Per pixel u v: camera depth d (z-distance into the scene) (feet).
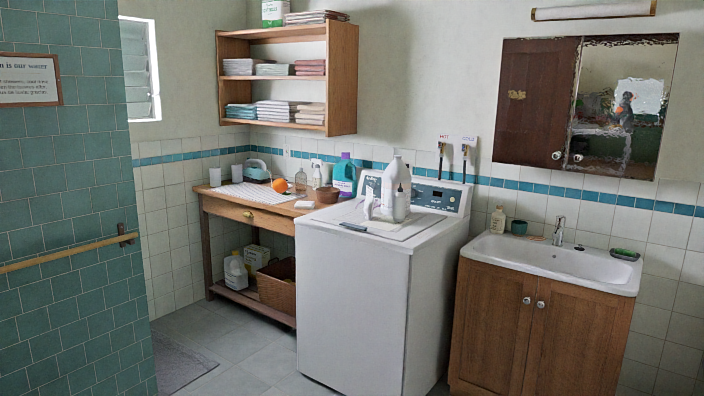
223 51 9.990
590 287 5.710
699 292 6.227
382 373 6.815
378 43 8.554
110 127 5.332
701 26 5.666
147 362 6.272
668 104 6.047
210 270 10.516
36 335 4.999
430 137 8.292
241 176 10.475
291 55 9.902
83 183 5.177
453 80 7.817
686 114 5.947
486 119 7.606
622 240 6.702
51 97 4.724
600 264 6.584
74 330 5.352
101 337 5.651
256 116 9.763
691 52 5.783
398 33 8.265
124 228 5.685
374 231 6.664
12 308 4.754
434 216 7.500
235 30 10.319
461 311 6.943
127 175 5.606
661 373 6.710
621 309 5.569
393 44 8.370
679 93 5.949
